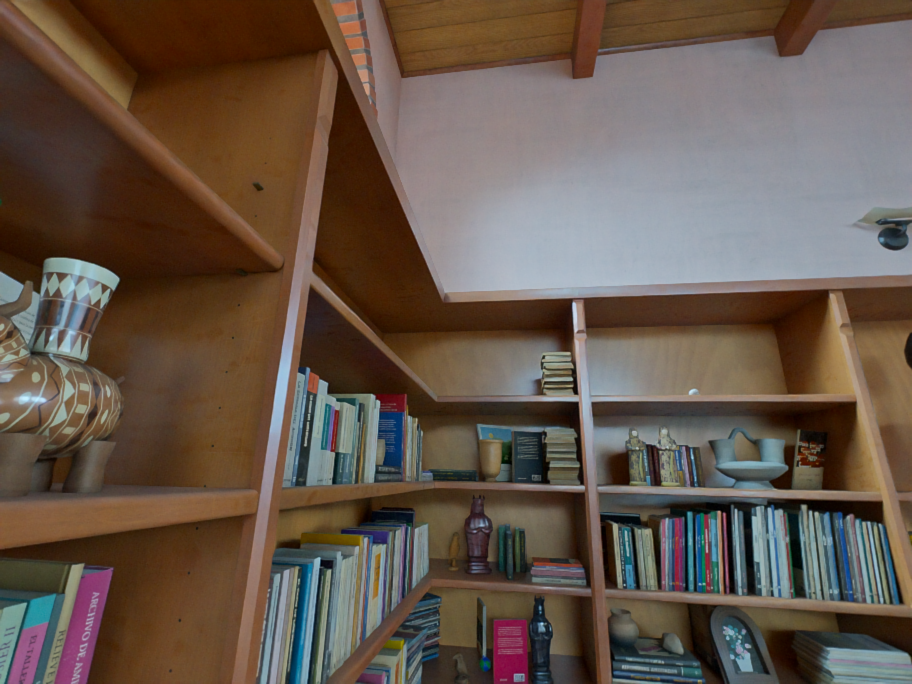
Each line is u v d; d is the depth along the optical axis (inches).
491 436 75.50
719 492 58.08
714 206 87.06
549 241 90.11
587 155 95.11
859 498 55.55
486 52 104.12
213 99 29.68
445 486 63.52
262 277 24.62
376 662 47.01
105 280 15.73
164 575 20.31
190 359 23.67
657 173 91.22
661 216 88.10
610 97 98.91
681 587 56.29
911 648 51.82
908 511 66.72
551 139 97.79
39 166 16.40
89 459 14.95
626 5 93.05
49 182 17.32
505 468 72.96
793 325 72.49
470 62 106.74
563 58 104.12
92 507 12.52
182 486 21.52
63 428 13.78
